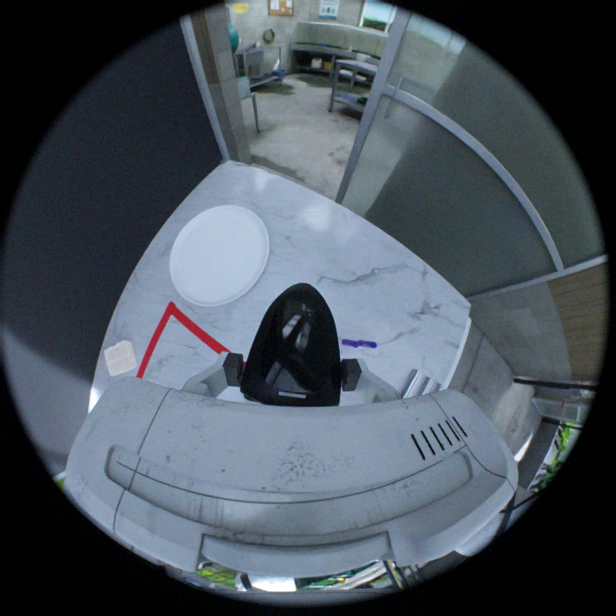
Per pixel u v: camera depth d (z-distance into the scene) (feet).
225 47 0.989
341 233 1.734
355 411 0.226
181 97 0.732
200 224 1.646
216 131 1.350
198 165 1.566
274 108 5.515
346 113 5.674
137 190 1.082
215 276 1.564
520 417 3.609
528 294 1.947
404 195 2.646
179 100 0.745
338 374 0.383
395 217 3.229
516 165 0.820
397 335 1.593
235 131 3.244
